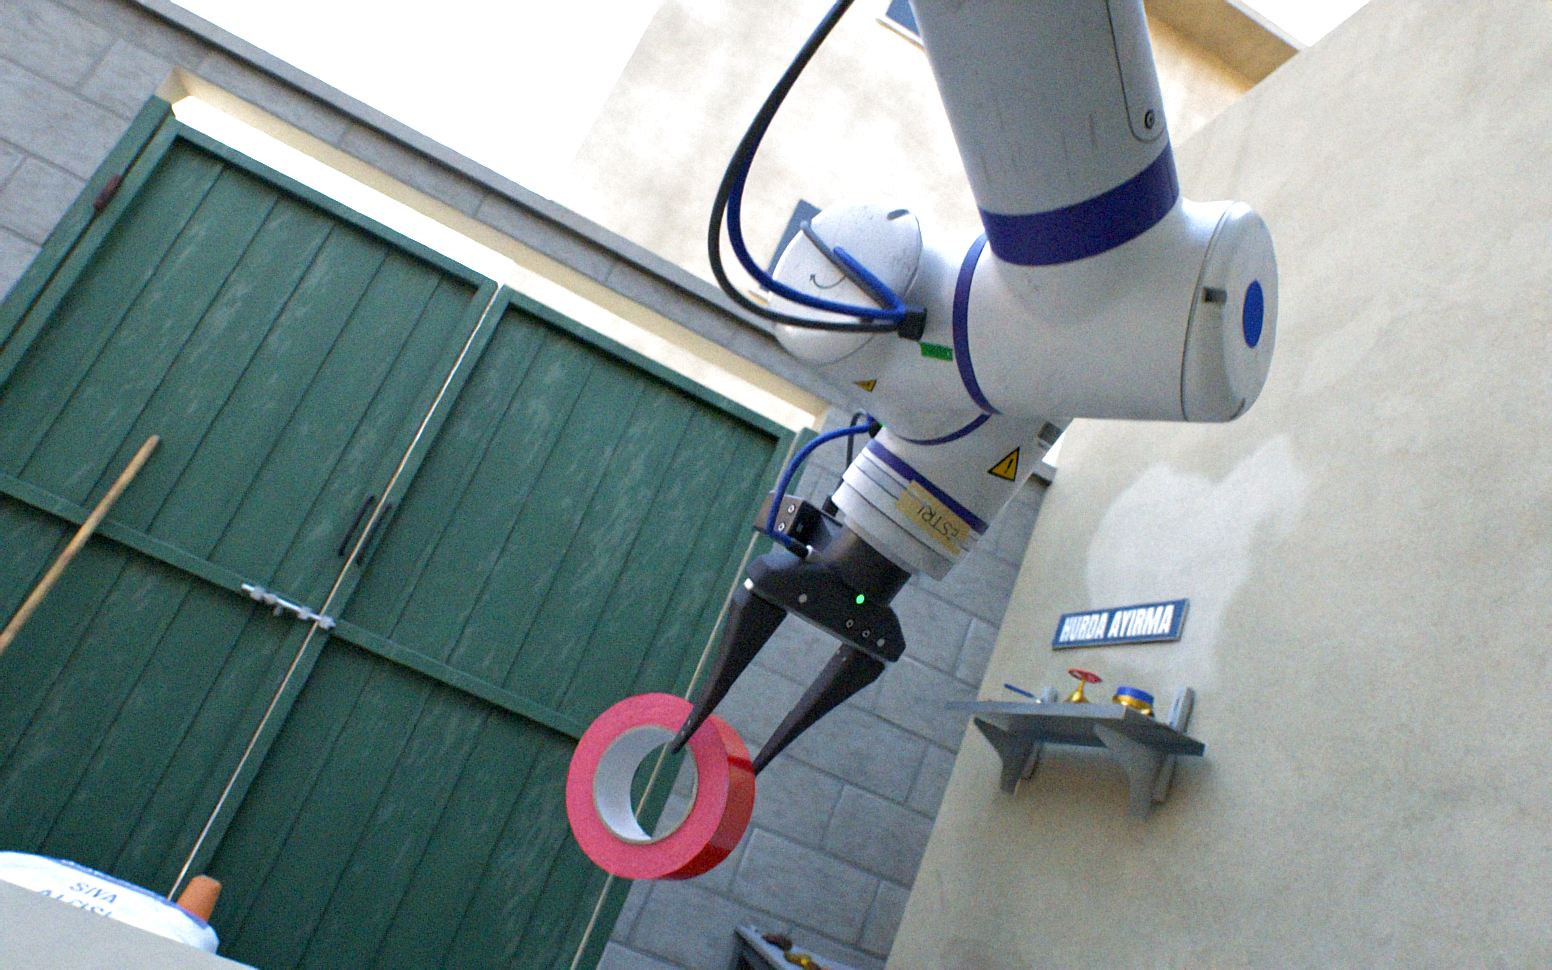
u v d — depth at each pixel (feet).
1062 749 7.598
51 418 7.484
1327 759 5.241
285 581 7.799
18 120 7.688
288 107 8.343
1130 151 1.255
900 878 8.755
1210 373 1.325
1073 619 8.251
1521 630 4.546
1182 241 1.326
